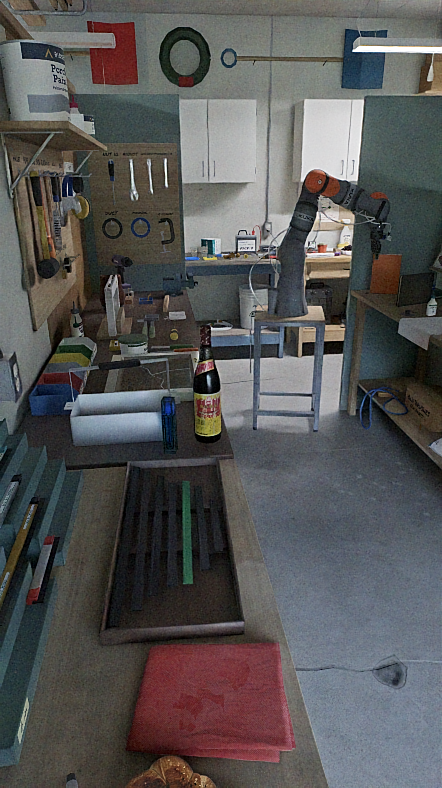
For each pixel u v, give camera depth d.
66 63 4.152
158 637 0.766
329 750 1.498
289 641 1.852
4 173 1.464
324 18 4.244
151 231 3.054
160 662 0.715
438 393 2.995
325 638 1.862
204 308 5.050
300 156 4.381
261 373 4.392
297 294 3.139
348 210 4.844
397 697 1.648
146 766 0.605
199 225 4.748
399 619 1.938
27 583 0.812
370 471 2.913
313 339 4.716
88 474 1.207
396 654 1.797
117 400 1.454
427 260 3.335
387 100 2.947
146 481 1.138
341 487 2.766
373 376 3.609
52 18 4.029
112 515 1.059
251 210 4.752
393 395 3.238
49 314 1.886
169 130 2.873
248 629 0.787
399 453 3.099
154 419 1.329
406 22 4.324
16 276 1.527
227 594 0.846
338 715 1.595
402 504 2.617
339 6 3.990
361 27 4.300
